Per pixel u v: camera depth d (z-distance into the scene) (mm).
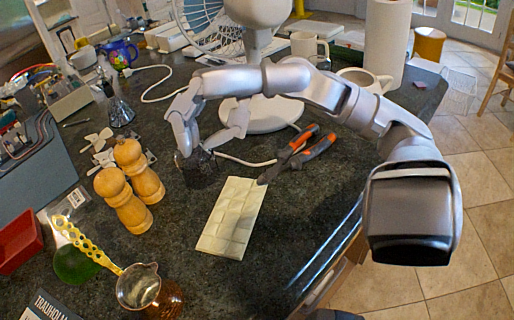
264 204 447
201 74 292
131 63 1073
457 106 2023
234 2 406
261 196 451
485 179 1451
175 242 411
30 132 778
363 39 2356
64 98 761
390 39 557
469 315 931
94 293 352
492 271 1043
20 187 560
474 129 1800
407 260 199
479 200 1352
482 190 1397
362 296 1112
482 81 2310
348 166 483
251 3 384
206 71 293
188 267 377
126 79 942
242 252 382
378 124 326
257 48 503
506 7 2421
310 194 449
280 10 406
